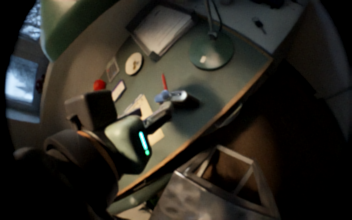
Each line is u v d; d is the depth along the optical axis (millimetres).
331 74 355
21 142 406
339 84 308
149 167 424
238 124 960
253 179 806
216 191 292
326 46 292
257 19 322
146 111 467
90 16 59
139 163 61
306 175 561
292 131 728
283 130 771
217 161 983
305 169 585
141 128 72
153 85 475
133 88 527
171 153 394
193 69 406
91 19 61
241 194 817
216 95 358
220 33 362
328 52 299
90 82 697
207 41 368
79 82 635
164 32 481
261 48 318
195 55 389
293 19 253
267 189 354
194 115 379
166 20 492
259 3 310
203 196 282
